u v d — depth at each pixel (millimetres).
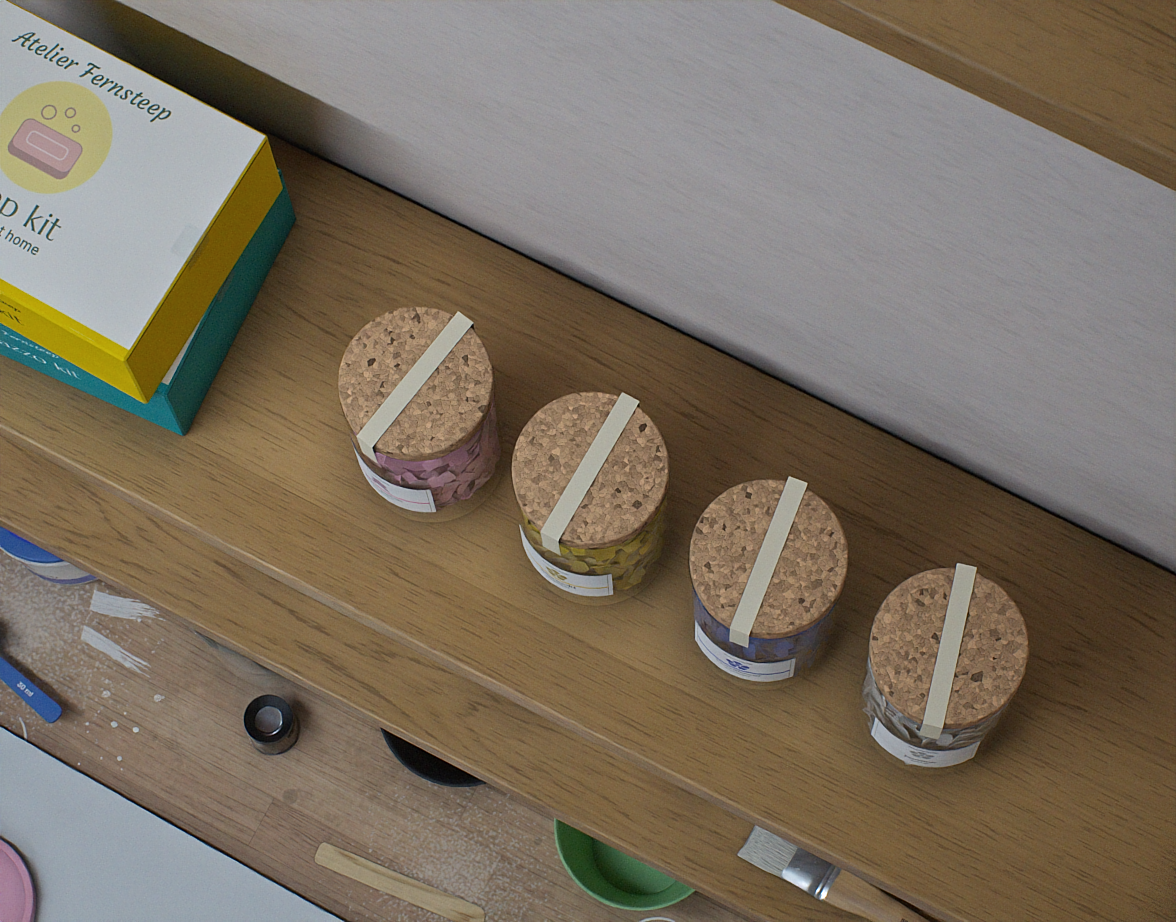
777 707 1621
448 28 1460
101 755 2372
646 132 1455
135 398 1609
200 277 1589
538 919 2323
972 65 1189
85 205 1569
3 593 2414
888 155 1337
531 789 1917
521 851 2339
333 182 1720
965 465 1656
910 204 1374
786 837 1613
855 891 1882
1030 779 1605
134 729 2377
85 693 2388
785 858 1891
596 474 1534
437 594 1646
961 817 1600
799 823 1602
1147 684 1618
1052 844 1594
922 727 1499
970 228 1364
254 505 1664
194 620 1957
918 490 1654
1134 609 1630
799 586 1514
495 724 1930
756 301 1589
